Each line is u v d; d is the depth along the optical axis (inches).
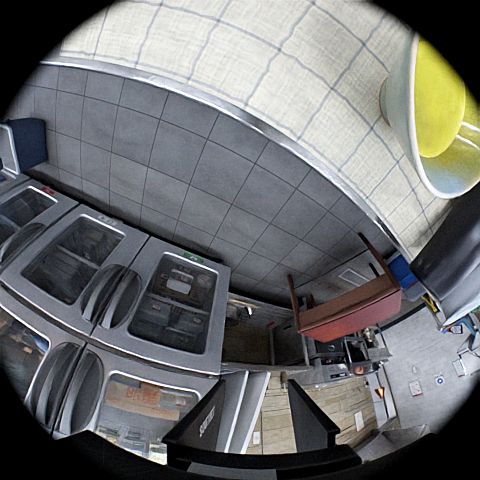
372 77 2.54
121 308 24.03
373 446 34.72
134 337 22.05
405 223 5.69
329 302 39.17
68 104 19.52
